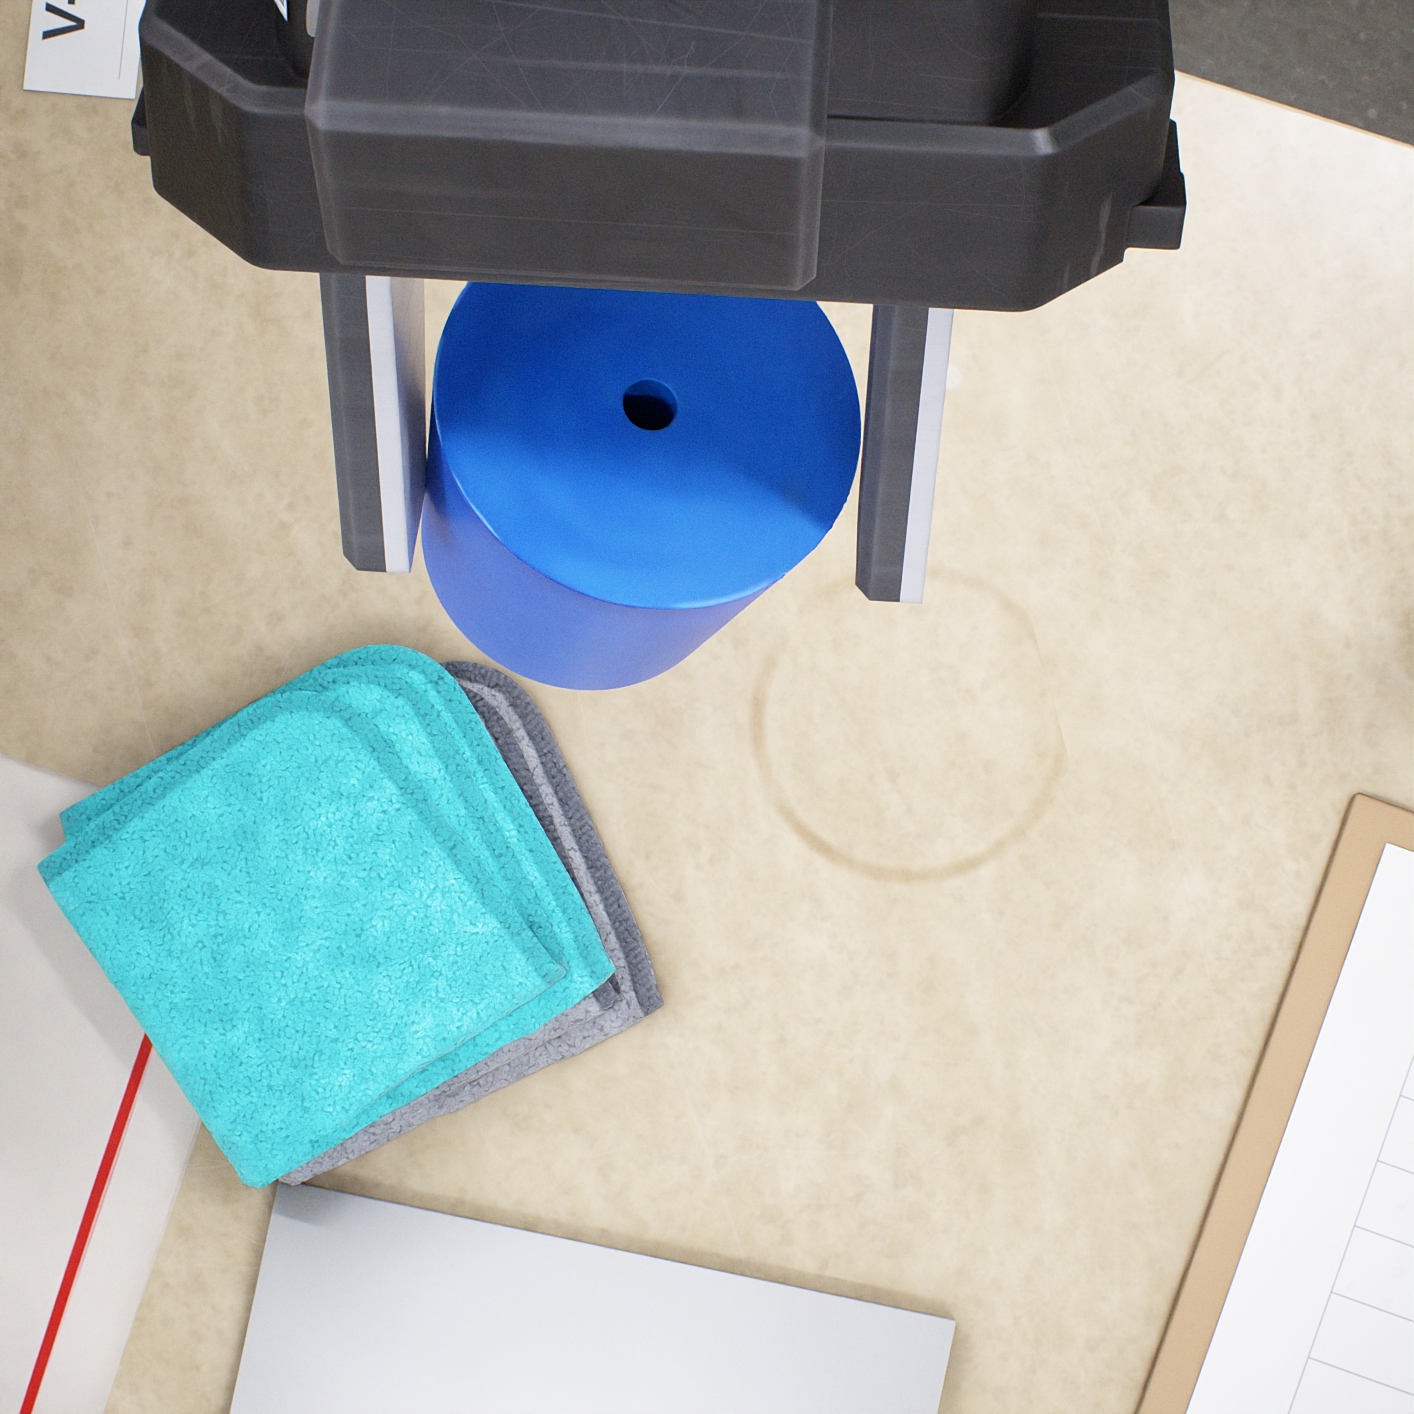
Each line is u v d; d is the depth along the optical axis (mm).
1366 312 744
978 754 740
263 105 376
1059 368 743
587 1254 730
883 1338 730
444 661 741
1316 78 1562
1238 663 741
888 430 420
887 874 739
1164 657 741
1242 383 743
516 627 455
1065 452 743
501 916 722
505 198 277
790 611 741
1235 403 743
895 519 432
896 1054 738
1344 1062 734
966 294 388
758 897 739
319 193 281
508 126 269
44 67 746
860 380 743
